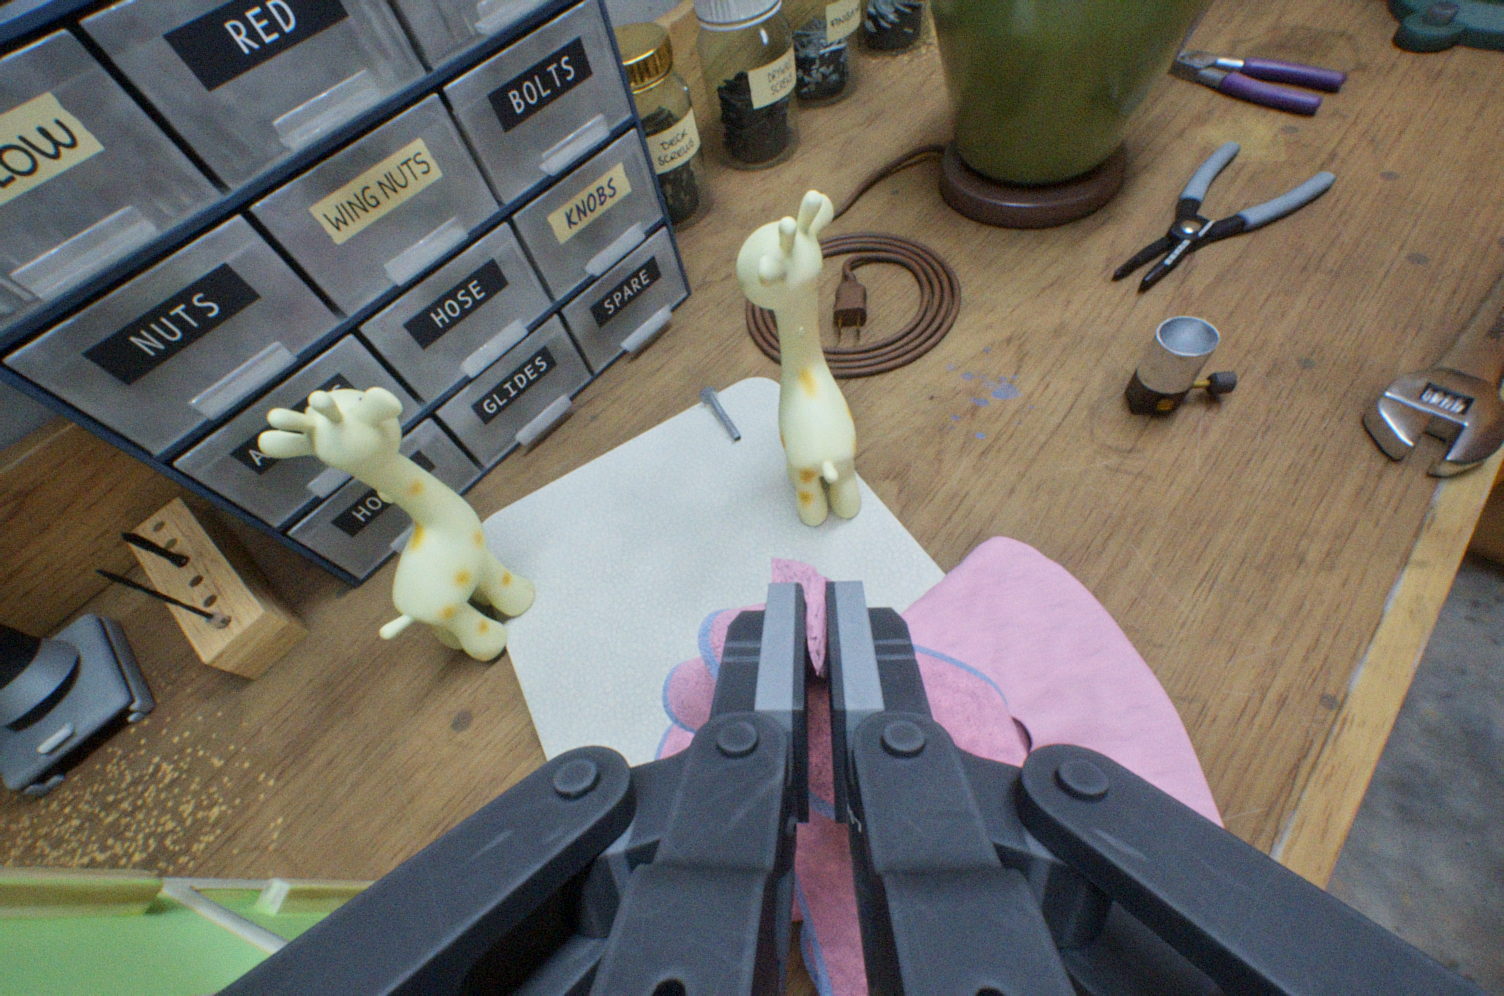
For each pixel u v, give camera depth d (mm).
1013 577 303
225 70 221
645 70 412
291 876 292
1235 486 318
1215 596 291
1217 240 407
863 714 79
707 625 137
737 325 438
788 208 499
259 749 329
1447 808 963
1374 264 376
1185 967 65
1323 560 292
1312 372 345
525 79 297
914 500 343
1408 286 364
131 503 391
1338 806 243
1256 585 291
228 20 215
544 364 390
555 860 61
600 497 373
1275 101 460
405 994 51
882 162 510
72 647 356
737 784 67
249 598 340
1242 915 51
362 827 299
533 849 61
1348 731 256
